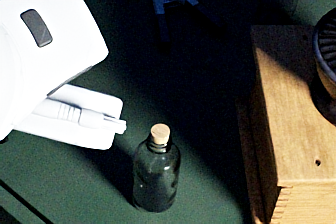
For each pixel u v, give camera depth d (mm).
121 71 876
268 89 731
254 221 766
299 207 734
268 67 747
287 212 740
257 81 801
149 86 867
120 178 796
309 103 725
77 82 864
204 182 799
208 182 800
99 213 771
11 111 445
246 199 791
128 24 918
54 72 472
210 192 793
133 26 917
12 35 466
